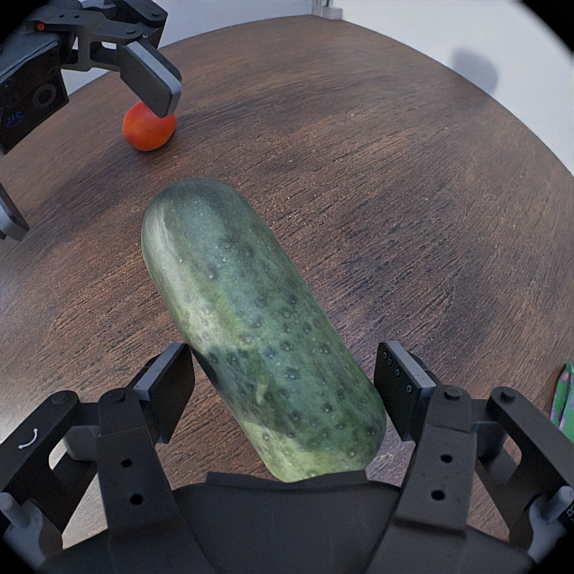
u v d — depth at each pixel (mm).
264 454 88
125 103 288
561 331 167
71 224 208
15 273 191
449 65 356
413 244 197
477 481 129
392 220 205
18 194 235
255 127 247
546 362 158
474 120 279
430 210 210
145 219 94
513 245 200
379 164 228
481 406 62
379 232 200
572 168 258
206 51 349
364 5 378
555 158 274
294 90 278
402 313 177
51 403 54
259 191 214
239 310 84
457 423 51
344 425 80
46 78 65
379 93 283
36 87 93
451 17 261
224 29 410
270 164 226
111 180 226
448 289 183
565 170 265
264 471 141
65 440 53
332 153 232
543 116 256
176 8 318
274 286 90
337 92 279
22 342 166
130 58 73
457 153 243
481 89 336
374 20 399
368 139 242
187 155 234
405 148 239
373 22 406
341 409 83
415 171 227
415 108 274
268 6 410
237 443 148
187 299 88
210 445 147
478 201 217
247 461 143
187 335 94
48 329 171
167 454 143
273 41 360
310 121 252
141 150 228
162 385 77
